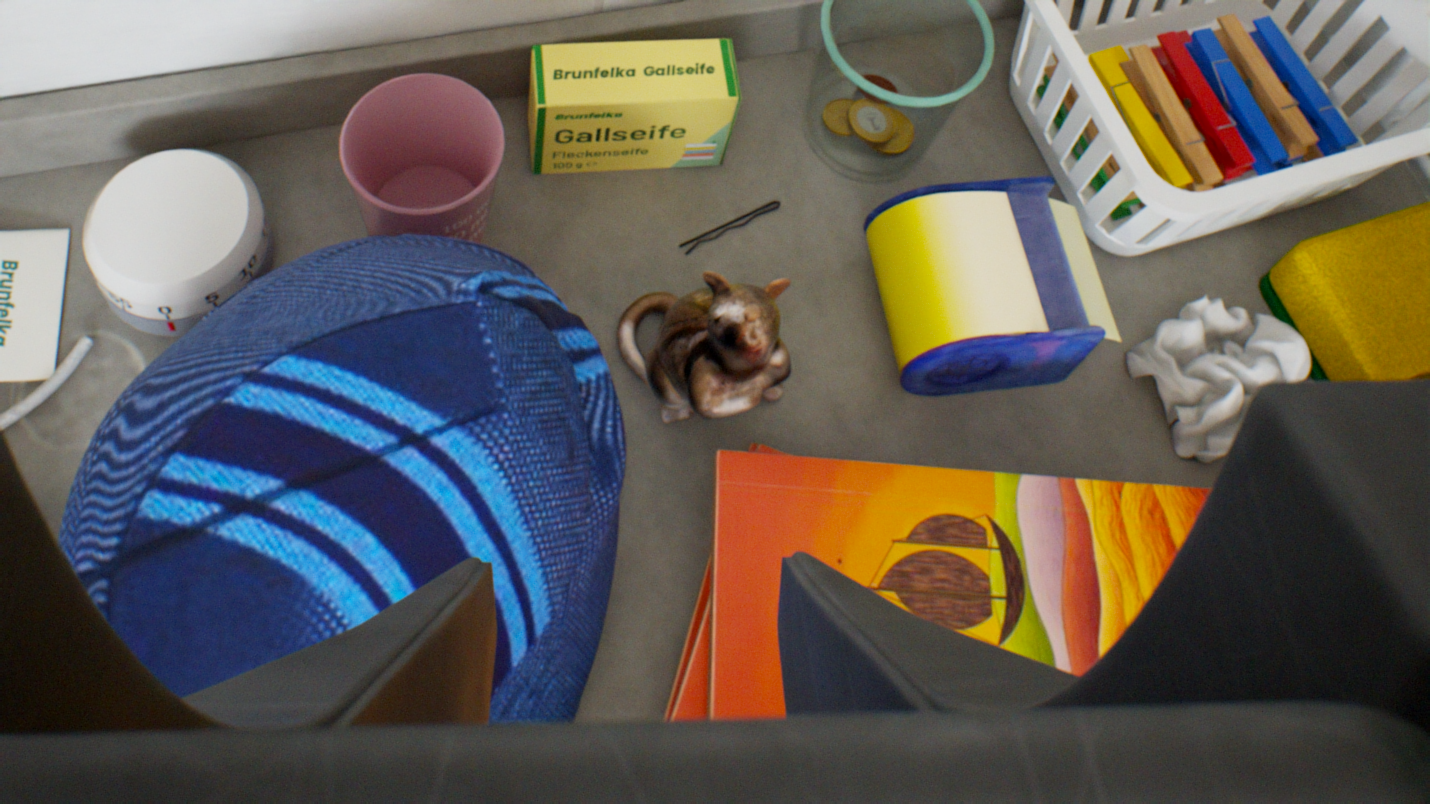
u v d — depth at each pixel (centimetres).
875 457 53.8
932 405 55.4
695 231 58.5
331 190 57.3
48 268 53.4
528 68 59.6
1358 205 64.0
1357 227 59.0
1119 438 55.6
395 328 40.0
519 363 40.3
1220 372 55.0
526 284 44.3
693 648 45.4
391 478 38.1
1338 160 54.8
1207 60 64.1
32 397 50.2
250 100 55.9
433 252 43.7
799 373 55.4
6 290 52.5
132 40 53.0
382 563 37.5
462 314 40.0
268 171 57.4
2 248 53.4
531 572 39.8
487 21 58.4
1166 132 61.9
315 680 9.0
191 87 54.8
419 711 10.2
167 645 36.5
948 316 52.2
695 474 52.4
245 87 55.2
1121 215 61.2
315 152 58.3
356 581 37.2
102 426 40.8
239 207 52.1
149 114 54.8
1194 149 60.7
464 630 12.1
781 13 61.6
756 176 60.5
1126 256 60.7
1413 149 55.7
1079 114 57.8
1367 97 75.2
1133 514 48.8
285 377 39.5
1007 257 54.0
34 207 55.1
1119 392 56.8
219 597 36.7
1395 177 65.3
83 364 51.7
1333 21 82.0
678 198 59.3
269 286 43.4
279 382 39.4
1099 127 54.7
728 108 56.7
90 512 38.7
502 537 39.1
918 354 52.4
